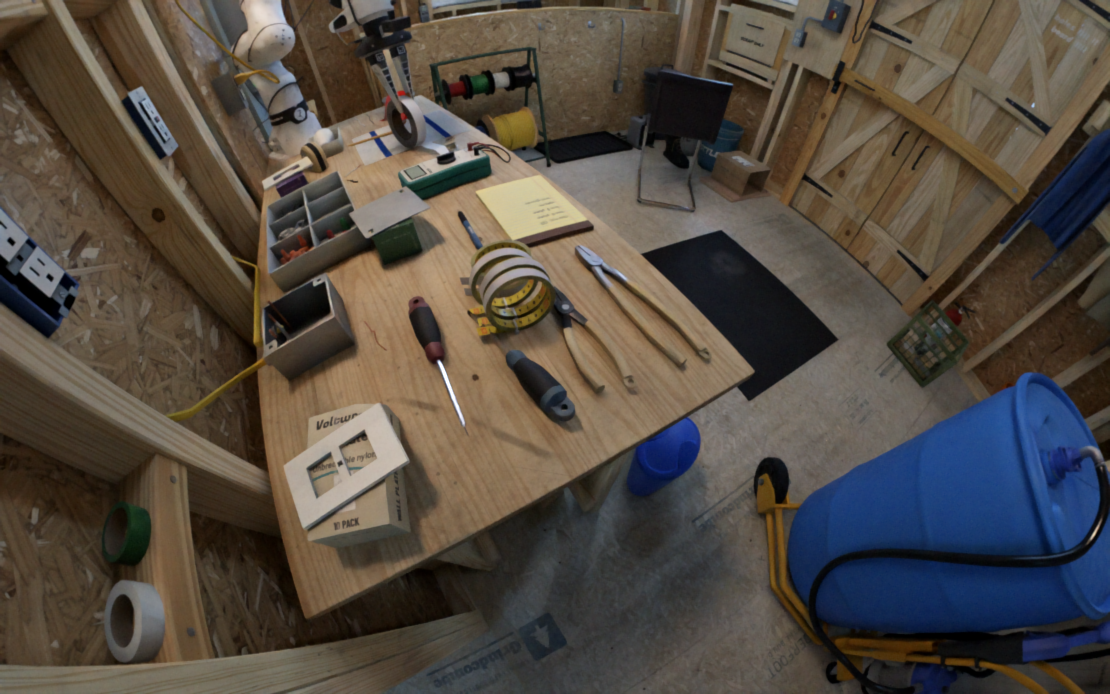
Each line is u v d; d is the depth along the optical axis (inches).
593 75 77.12
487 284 13.96
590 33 64.89
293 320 16.49
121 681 3.56
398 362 15.58
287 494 12.96
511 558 44.10
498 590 42.42
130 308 9.92
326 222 19.30
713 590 41.85
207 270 15.53
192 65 12.24
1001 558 12.35
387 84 19.74
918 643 22.63
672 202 77.34
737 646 38.65
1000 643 13.34
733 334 58.85
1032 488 11.01
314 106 47.45
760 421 51.84
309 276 18.43
